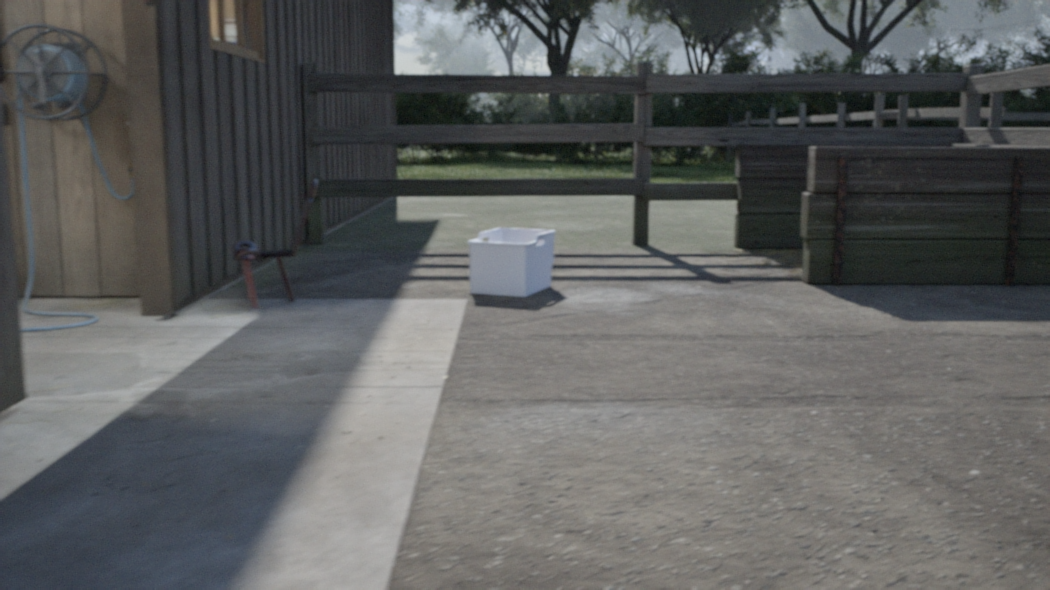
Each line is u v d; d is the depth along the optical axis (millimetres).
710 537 1947
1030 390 3075
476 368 3337
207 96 4734
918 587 1735
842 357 3520
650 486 2227
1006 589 1729
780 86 6810
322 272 5609
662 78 6788
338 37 8247
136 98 4102
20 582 1741
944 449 2496
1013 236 5148
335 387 3080
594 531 1974
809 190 5190
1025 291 5018
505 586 1733
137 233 4194
